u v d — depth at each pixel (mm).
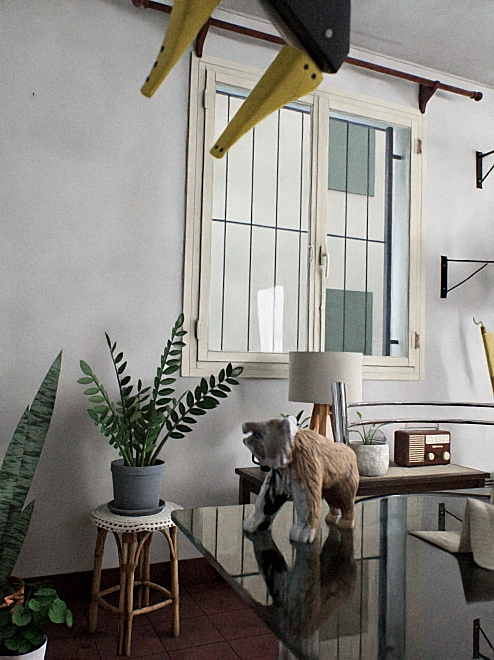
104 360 2212
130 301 2261
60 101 2179
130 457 1894
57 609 1526
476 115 3039
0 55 2099
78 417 2166
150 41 2331
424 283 2843
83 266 2193
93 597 1873
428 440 2450
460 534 543
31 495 2090
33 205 2127
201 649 1785
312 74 446
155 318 2299
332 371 2181
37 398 1893
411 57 2821
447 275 2920
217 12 2455
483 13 2457
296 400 2240
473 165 3018
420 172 2857
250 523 540
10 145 2102
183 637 1860
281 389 2516
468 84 3023
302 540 511
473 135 3025
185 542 2317
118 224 2252
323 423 2262
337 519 573
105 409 1770
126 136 2277
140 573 2017
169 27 395
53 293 2145
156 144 2326
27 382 2098
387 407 2741
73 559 2141
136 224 2281
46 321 2132
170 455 2304
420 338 2821
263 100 442
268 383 2491
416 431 2460
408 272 2803
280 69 441
